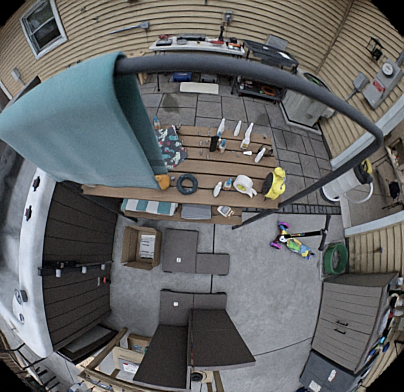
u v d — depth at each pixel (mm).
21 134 144
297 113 1656
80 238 774
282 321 1035
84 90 114
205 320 854
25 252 349
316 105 1421
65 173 317
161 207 955
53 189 535
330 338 654
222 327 747
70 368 539
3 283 335
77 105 128
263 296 1141
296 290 1148
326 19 589
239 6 937
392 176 1882
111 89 120
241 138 709
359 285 653
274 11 869
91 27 999
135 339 935
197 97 1941
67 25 730
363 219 1422
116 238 1271
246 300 1131
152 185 381
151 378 346
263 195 575
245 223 1006
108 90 120
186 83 1984
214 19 1202
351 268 1091
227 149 685
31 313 246
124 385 290
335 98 115
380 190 1646
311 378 467
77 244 737
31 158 236
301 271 1216
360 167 933
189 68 122
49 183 504
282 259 1262
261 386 679
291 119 1782
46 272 397
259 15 1011
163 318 1016
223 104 1906
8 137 137
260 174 647
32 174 1205
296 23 927
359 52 553
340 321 663
